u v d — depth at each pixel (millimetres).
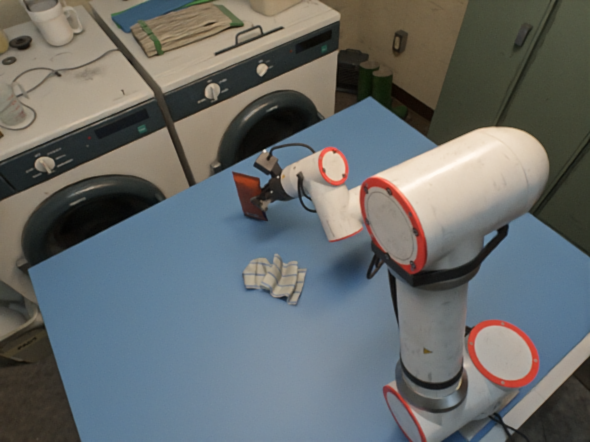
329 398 845
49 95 1146
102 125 1114
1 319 1572
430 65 2246
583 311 936
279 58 1330
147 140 1243
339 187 799
